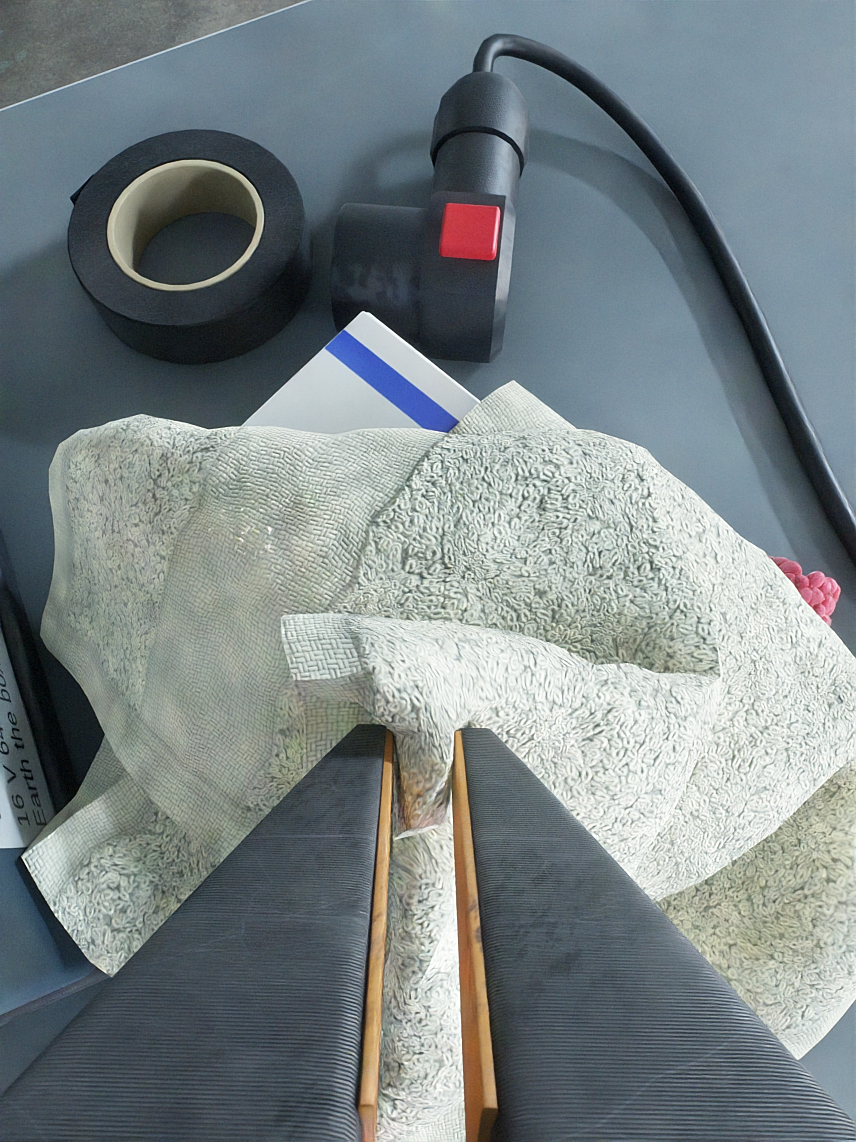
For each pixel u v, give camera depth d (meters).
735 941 0.179
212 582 0.157
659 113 0.258
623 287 0.240
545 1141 0.061
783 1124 0.063
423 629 0.116
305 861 0.089
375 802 0.100
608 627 0.141
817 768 0.158
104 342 0.240
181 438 0.165
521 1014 0.072
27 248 0.251
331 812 0.097
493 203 0.208
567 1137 0.061
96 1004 0.071
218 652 0.157
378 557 0.148
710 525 0.154
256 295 0.221
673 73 0.262
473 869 0.090
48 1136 0.060
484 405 0.175
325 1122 0.062
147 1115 0.061
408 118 0.260
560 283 0.241
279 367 0.236
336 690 0.109
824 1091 0.066
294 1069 0.066
